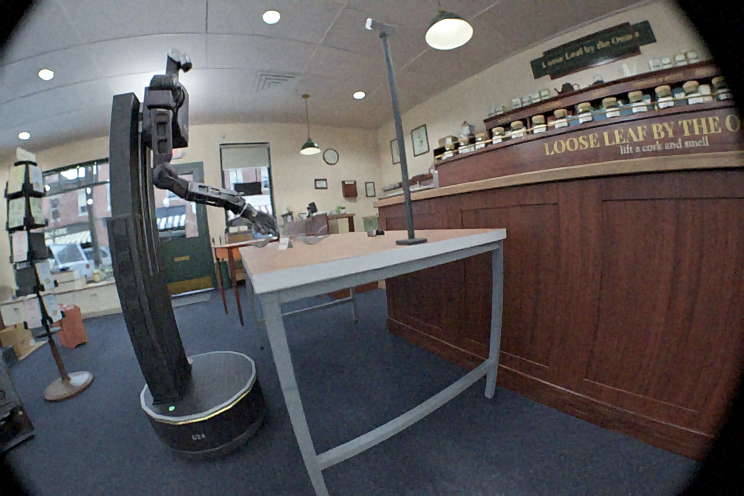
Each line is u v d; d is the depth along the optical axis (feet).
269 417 3.063
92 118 6.839
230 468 2.105
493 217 3.025
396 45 7.496
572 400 2.104
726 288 0.731
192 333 6.308
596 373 1.908
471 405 2.862
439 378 3.619
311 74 9.038
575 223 2.072
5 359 2.727
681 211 1.087
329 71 8.992
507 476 1.670
